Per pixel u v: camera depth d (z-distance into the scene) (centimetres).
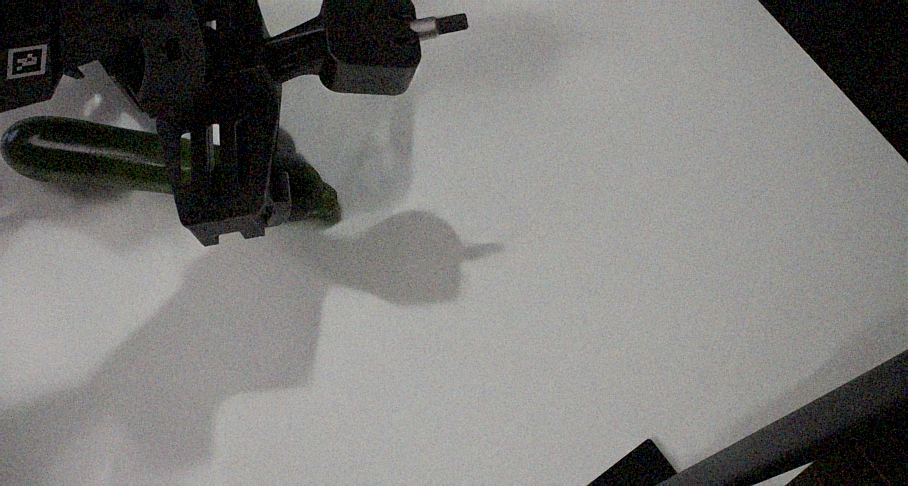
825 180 69.1
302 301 64.4
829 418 31.8
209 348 63.1
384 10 52.7
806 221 68.0
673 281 66.1
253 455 61.1
